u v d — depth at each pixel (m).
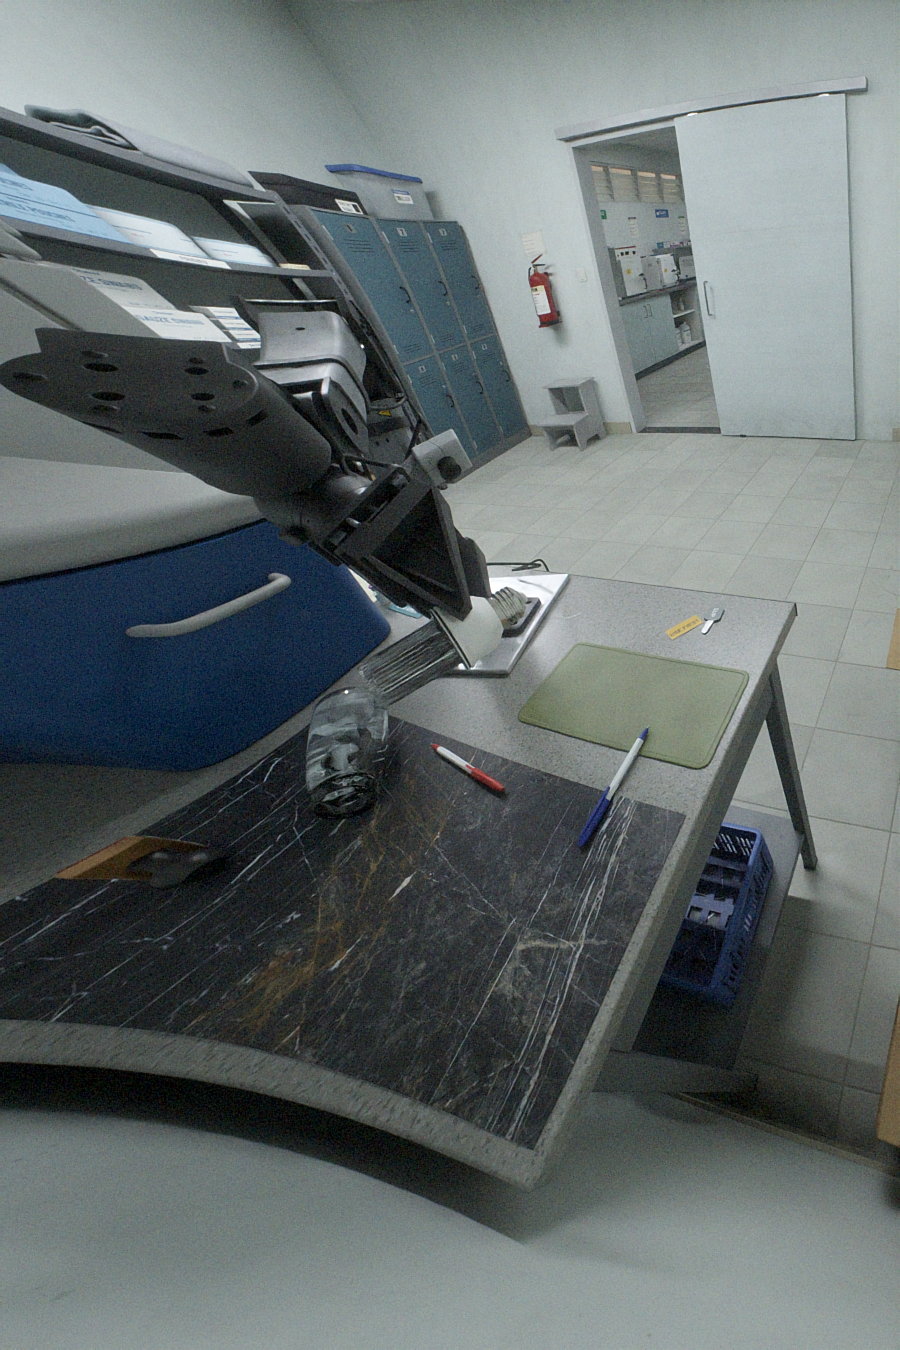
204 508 0.457
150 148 1.933
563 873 0.401
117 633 0.425
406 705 0.556
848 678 1.735
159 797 0.459
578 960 0.343
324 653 0.569
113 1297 0.210
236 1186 0.256
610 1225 0.281
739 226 2.700
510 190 2.776
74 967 0.356
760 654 0.625
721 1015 0.768
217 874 0.393
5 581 0.400
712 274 2.917
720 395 3.452
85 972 0.353
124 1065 0.312
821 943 1.065
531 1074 0.283
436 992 0.318
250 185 2.116
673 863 0.415
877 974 1.006
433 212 2.950
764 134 2.345
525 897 0.380
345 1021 0.308
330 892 0.374
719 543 2.459
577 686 0.583
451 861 0.401
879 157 2.367
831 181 2.455
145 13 2.195
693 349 6.387
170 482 0.497
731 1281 0.272
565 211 2.821
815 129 2.290
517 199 2.808
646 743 0.517
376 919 0.357
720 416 3.559
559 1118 0.268
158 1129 0.296
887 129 2.267
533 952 0.345
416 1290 0.214
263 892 0.377
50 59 2.040
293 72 2.485
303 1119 0.311
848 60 2.090
